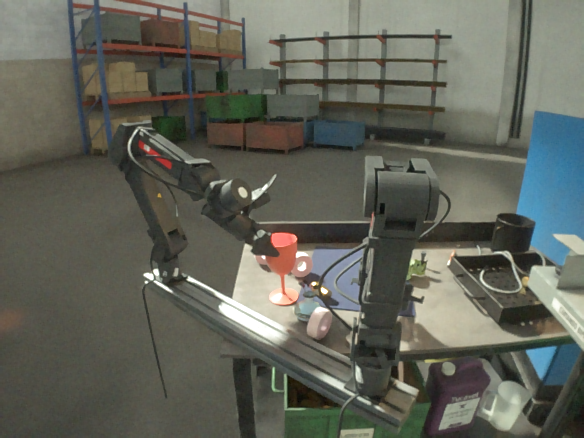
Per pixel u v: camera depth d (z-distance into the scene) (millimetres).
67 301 2258
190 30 8858
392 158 7045
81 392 1534
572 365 1219
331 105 10034
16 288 2380
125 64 7305
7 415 1349
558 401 636
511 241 1091
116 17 6817
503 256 1032
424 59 8795
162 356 1806
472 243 1249
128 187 5025
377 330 532
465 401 1060
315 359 661
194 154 7493
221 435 1364
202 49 9369
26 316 2069
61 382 1580
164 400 1528
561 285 653
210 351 1855
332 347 750
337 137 7916
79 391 1538
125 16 7008
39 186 5214
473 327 794
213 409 1492
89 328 1999
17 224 3631
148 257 2908
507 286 928
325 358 663
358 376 569
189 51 8925
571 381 607
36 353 1758
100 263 2793
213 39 9725
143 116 8058
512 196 4601
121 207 4159
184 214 3909
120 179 5498
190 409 1487
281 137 7260
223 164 6454
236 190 723
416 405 922
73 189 4986
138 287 2458
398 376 1202
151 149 793
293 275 1048
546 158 1440
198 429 1388
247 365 780
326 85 10599
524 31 7916
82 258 2872
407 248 431
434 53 8867
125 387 1587
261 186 4995
